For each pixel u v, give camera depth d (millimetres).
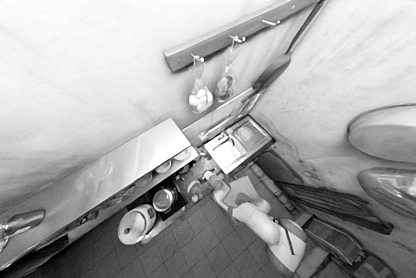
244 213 498
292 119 885
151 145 384
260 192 1710
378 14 377
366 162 649
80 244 1543
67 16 136
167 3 177
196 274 1390
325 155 834
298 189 1265
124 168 357
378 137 475
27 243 292
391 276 923
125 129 350
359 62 465
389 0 351
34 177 296
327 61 540
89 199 327
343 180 832
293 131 945
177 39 228
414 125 382
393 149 460
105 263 1459
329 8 449
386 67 422
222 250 1468
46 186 350
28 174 279
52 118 212
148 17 177
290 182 1341
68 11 133
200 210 1647
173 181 1015
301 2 326
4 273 526
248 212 489
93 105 236
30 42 135
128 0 153
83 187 340
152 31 194
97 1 139
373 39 410
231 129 1233
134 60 214
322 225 1286
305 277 1139
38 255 624
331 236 1147
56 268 1457
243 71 486
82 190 337
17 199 323
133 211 845
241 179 1126
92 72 192
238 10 254
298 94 738
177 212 977
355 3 398
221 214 1619
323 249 1242
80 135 276
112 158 371
